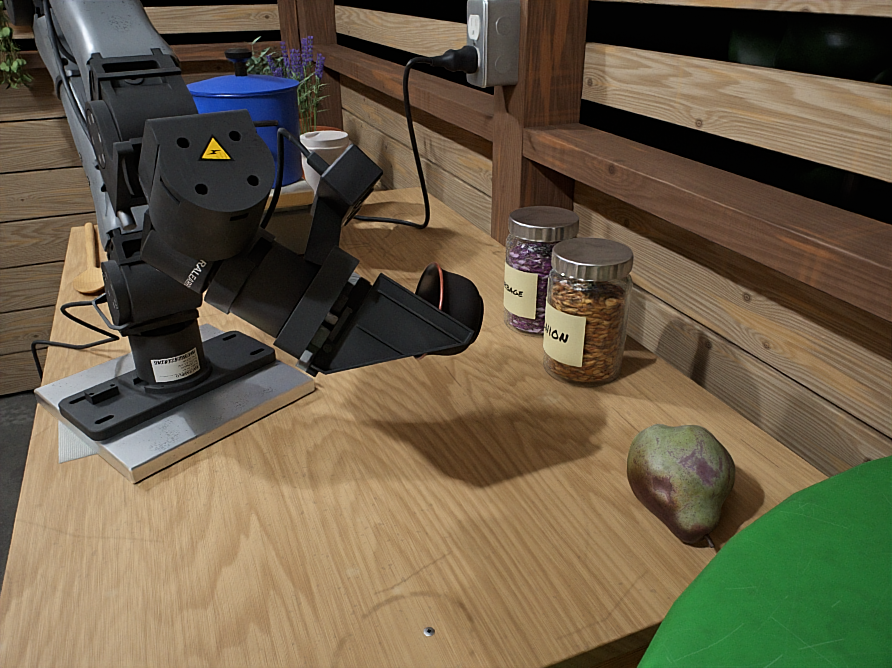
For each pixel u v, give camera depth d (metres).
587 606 0.450
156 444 0.582
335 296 0.430
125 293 0.569
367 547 0.498
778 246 0.573
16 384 2.261
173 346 0.621
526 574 0.474
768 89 0.659
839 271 0.524
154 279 0.573
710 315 0.788
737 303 0.747
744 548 0.187
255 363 0.687
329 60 1.803
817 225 0.567
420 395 0.675
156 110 0.438
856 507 0.198
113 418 0.599
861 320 0.613
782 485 0.554
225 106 0.898
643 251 0.880
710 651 0.157
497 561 0.485
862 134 0.580
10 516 1.782
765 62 2.356
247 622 0.441
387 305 0.450
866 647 0.154
